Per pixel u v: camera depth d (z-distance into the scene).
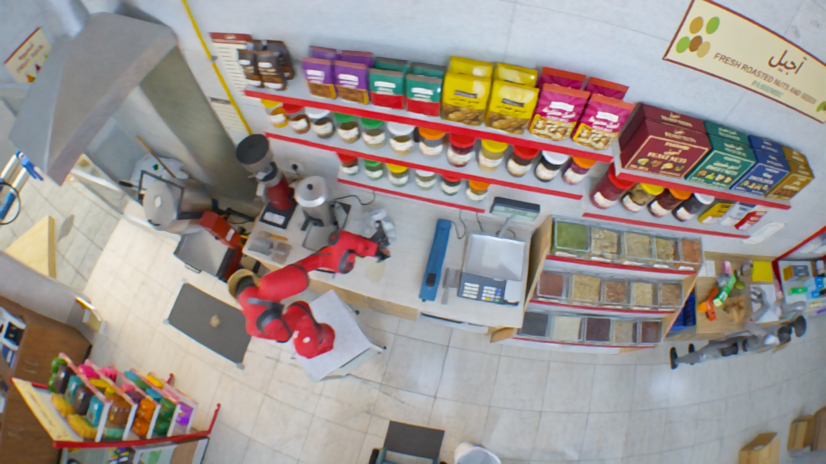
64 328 1.653
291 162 1.893
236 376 1.935
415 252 1.746
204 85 1.540
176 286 2.367
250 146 1.504
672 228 1.114
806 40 0.486
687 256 1.365
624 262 1.447
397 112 1.052
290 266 1.095
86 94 0.921
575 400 1.753
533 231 1.816
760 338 0.965
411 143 1.207
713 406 1.377
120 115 2.284
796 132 0.712
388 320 2.271
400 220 1.871
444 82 0.994
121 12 1.240
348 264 1.245
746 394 1.306
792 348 1.354
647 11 0.708
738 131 0.807
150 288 2.325
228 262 2.130
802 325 0.728
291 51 1.200
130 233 2.664
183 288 2.359
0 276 1.154
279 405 1.822
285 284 1.018
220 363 1.986
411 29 0.997
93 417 0.745
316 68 1.005
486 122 0.980
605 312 1.581
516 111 0.899
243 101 1.554
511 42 0.934
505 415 1.757
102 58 0.998
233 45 1.242
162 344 2.014
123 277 2.356
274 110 1.353
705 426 1.283
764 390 1.235
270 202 1.917
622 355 1.910
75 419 0.672
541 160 1.121
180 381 1.836
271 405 1.816
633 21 0.747
